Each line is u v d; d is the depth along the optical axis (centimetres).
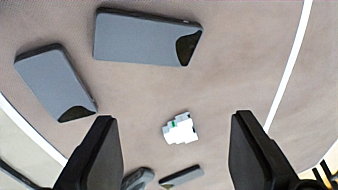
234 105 47.3
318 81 48.7
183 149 56.9
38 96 30.5
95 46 27.0
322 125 70.2
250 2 29.4
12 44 25.3
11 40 24.9
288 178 5.8
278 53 38.4
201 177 75.7
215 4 28.5
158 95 39.0
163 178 67.8
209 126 51.4
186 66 33.2
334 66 46.0
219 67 37.4
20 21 23.6
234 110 48.8
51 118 36.7
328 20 35.0
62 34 26.5
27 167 191.4
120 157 9.9
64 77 29.3
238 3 29.1
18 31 24.4
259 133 7.5
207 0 27.8
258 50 36.6
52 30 25.7
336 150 443.0
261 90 45.5
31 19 23.9
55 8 23.9
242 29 32.6
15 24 23.6
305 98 52.9
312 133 72.7
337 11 33.8
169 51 30.3
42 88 29.7
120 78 33.9
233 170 9.4
